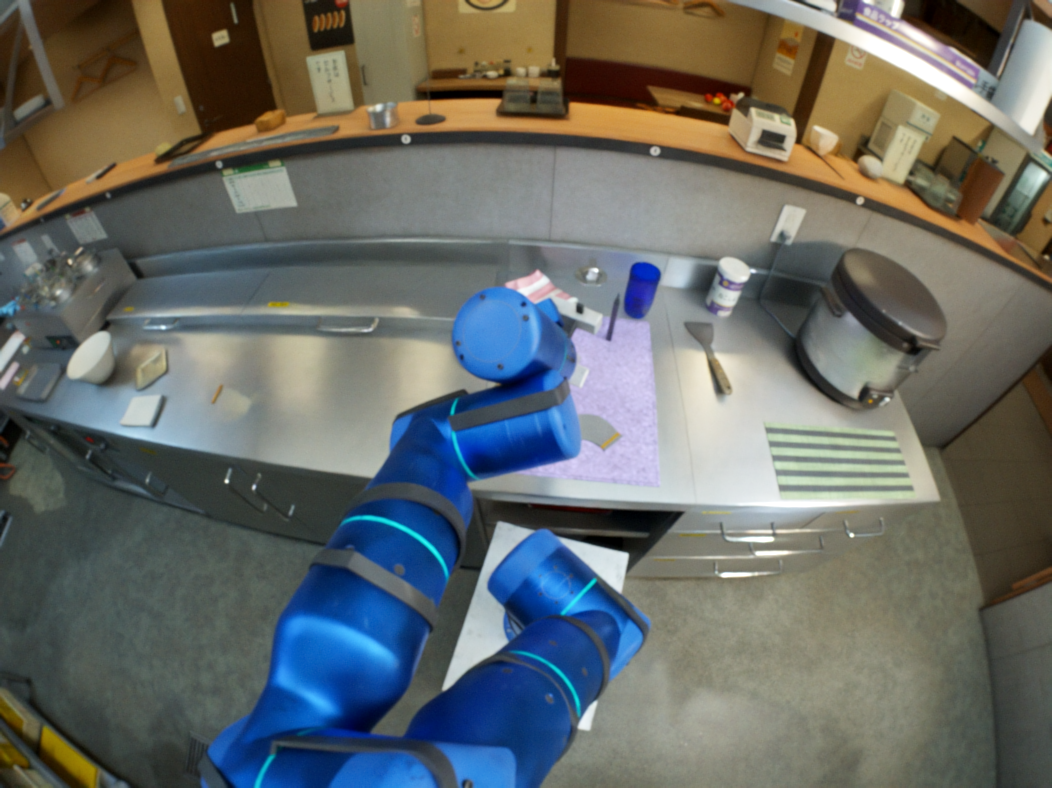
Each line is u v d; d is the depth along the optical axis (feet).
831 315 2.834
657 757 3.505
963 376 4.346
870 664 3.882
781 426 2.944
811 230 3.199
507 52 8.236
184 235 3.591
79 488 4.818
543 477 2.674
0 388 2.888
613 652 1.328
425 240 3.658
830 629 4.239
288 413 2.888
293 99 8.978
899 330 2.322
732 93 11.138
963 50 4.886
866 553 4.821
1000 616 3.569
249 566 4.556
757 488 2.644
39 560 3.904
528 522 3.596
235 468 2.903
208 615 4.089
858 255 2.687
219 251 3.718
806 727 3.531
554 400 1.322
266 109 8.411
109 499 4.803
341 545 0.915
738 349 3.414
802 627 4.294
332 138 2.849
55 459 5.064
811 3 1.236
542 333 1.364
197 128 6.337
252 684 3.688
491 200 3.374
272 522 4.093
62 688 2.882
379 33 6.748
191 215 3.389
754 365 3.312
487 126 2.803
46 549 4.050
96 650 3.405
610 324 3.227
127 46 3.955
